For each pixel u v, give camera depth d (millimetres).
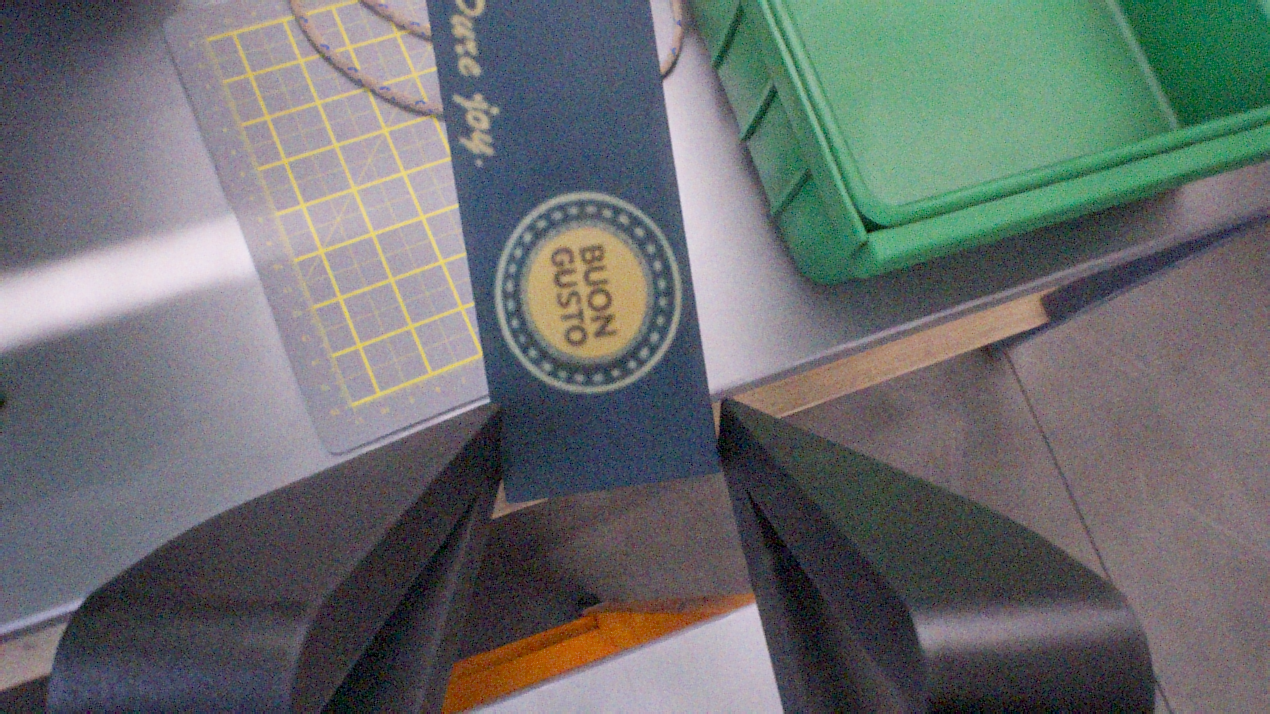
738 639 469
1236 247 1622
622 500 1282
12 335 386
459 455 115
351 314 413
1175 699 1358
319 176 428
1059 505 1411
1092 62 527
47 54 423
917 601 74
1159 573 1412
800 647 111
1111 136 515
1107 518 1421
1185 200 529
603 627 988
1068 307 1241
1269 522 1475
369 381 406
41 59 421
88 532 370
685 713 454
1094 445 1453
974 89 505
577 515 1264
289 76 440
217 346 401
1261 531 1468
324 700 74
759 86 434
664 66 479
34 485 371
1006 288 488
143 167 416
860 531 89
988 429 1424
